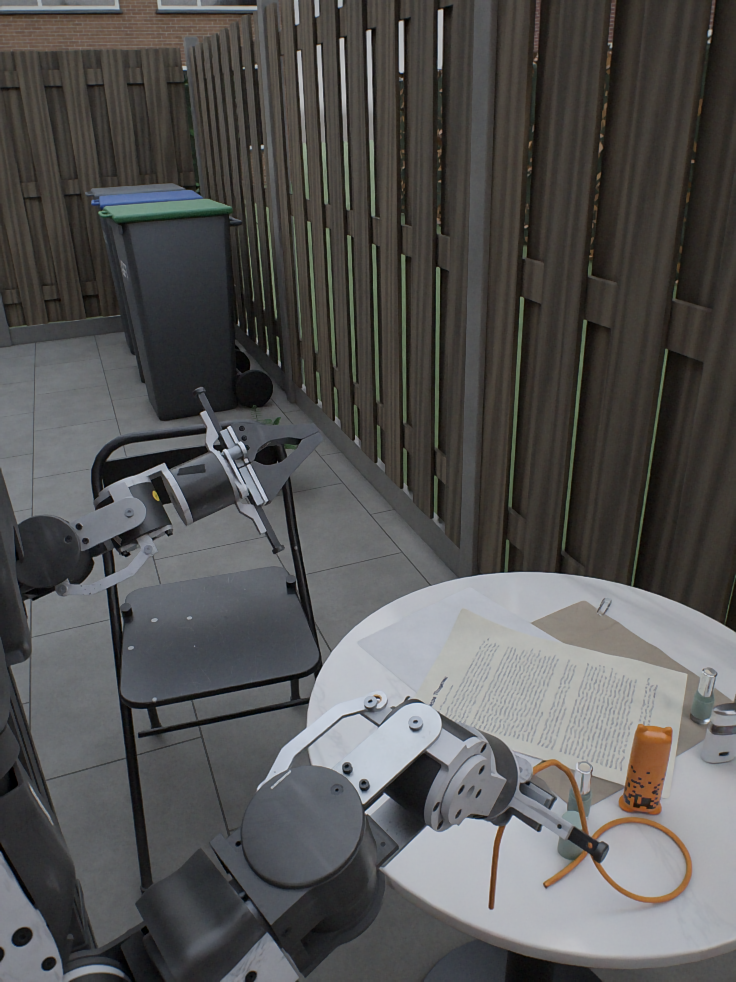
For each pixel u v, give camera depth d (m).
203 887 0.377
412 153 2.179
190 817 1.643
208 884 0.376
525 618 1.055
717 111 1.210
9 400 4.191
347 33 2.449
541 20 1.578
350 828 0.374
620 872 0.698
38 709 1.961
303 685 2.018
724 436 1.285
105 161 5.031
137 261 3.435
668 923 0.651
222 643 1.454
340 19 2.521
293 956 0.381
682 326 1.350
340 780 0.396
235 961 0.347
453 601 1.096
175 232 3.445
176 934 0.351
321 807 0.386
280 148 3.381
